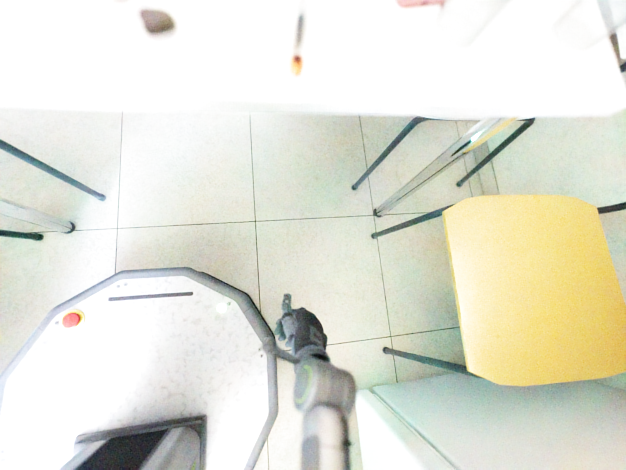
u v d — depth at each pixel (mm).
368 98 327
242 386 663
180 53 301
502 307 611
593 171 806
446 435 593
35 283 864
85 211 930
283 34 327
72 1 293
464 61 364
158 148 1014
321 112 337
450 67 358
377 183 1125
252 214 1017
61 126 976
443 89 348
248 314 700
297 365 469
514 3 400
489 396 763
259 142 1082
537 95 371
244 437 641
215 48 309
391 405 772
